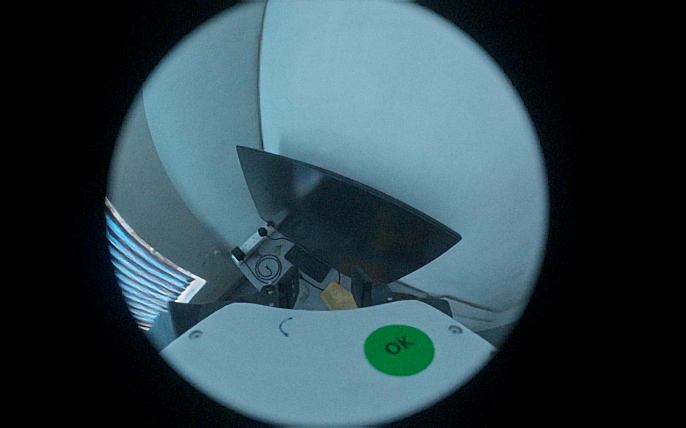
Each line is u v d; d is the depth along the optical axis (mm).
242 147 271
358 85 169
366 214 184
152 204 169
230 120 276
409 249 173
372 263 256
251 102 289
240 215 578
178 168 247
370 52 104
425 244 149
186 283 399
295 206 284
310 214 269
